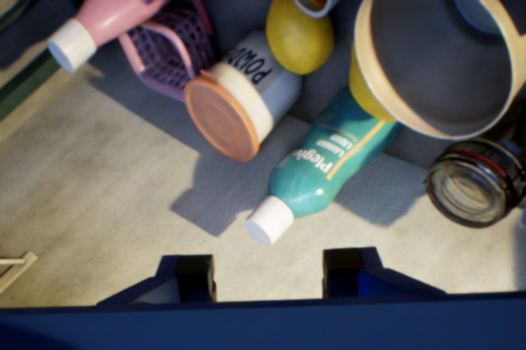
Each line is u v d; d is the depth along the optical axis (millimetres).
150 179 1000
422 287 141
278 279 834
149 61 1037
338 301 122
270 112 845
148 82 1041
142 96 1108
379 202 849
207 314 121
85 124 1114
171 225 938
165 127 1051
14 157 1123
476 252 770
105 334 117
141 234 946
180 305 126
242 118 811
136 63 1029
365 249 165
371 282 151
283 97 851
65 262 961
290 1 714
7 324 123
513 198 642
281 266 843
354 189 873
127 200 991
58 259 968
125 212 979
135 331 117
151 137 1049
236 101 804
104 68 1179
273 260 852
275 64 831
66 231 994
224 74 819
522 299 117
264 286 834
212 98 828
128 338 115
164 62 1042
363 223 840
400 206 836
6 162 1122
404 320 114
